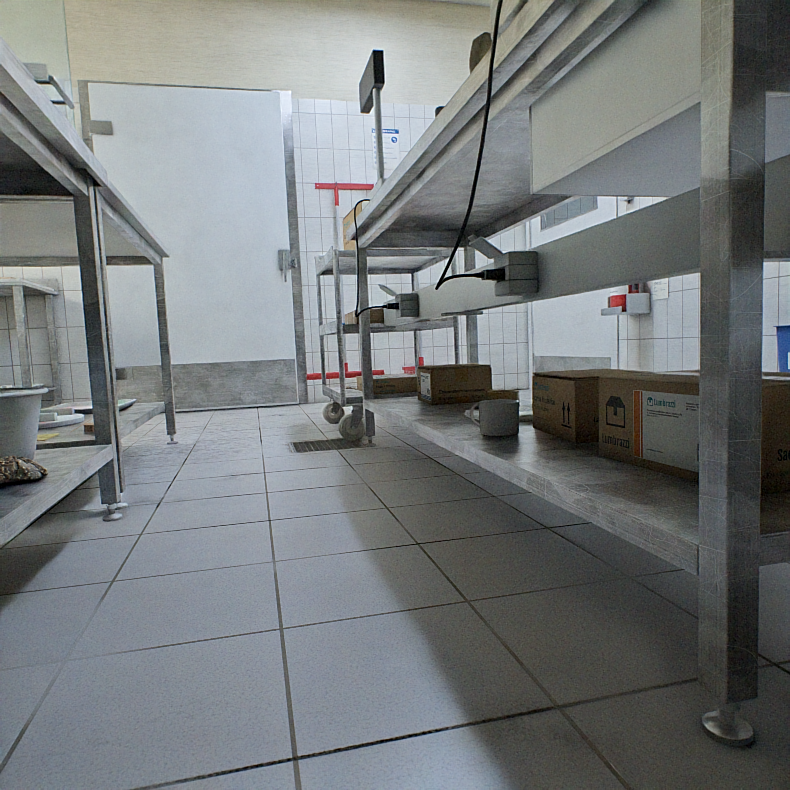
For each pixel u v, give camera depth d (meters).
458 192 1.919
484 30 4.665
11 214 1.860
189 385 4.280
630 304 3.405
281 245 4.348
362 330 2.467
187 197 4.177
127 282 4.134
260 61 4.306
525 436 1.375
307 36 4.366
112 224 1.878
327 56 4.410
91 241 1.490
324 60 4.407
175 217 4.170
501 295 1.190
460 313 1.539
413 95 4.579
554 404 1.354
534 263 1.154
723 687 0.608
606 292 3.854
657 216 0.816
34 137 1.117
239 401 4.369
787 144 0.814
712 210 0.582
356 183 4.522
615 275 0.917
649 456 0.982
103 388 1.524
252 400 4.389
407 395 2.726
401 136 4.583
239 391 4.363
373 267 3.216
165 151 4.121
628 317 3.644
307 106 4.406
